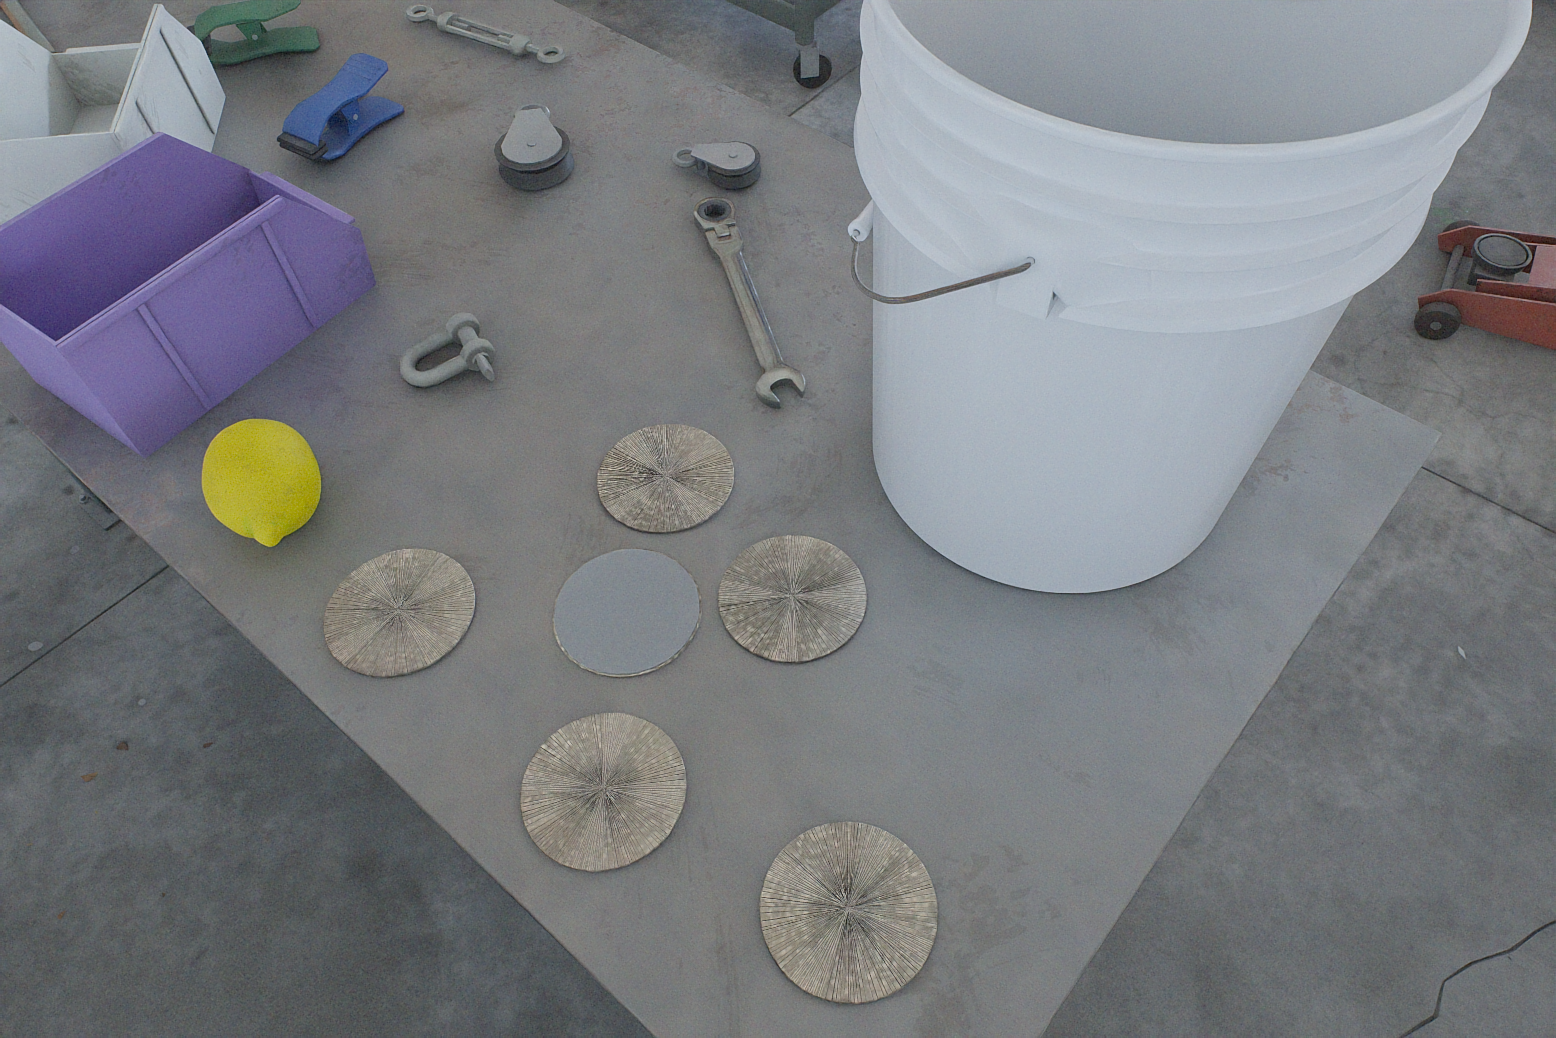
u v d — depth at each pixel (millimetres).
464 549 788
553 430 851
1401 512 1809
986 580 762
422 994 1415
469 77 1127
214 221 953
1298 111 673
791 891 638
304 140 1024
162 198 905
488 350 876
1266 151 441
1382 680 1635
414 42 1166
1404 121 449
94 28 1194
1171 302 517
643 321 918
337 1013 1405
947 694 712
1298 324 554
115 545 1837
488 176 1034
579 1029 1386
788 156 1040
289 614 760
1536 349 2008
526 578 772
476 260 966
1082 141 454
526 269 958
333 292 918
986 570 751
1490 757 1563
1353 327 2053
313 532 800
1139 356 551
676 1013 605
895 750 691
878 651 732
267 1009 1410
